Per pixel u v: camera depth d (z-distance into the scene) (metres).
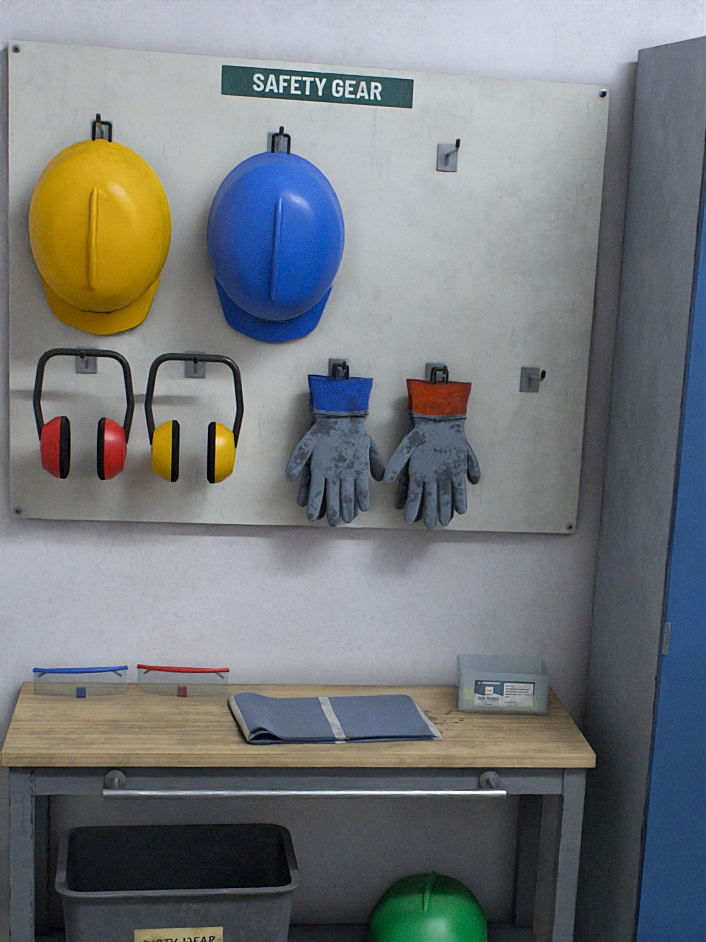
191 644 2.879
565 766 2.661
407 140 2.714
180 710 2.742
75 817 2.919
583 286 2.820
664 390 2.547
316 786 2.613
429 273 2.772
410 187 2.733
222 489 2.801
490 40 2.719
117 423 2.680
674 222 2.514
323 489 2.757
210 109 2.651
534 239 2.787
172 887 2.904
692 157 2.430
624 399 2.779
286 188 2.561
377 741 2.655
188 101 2.642
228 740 2.619
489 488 2.878
